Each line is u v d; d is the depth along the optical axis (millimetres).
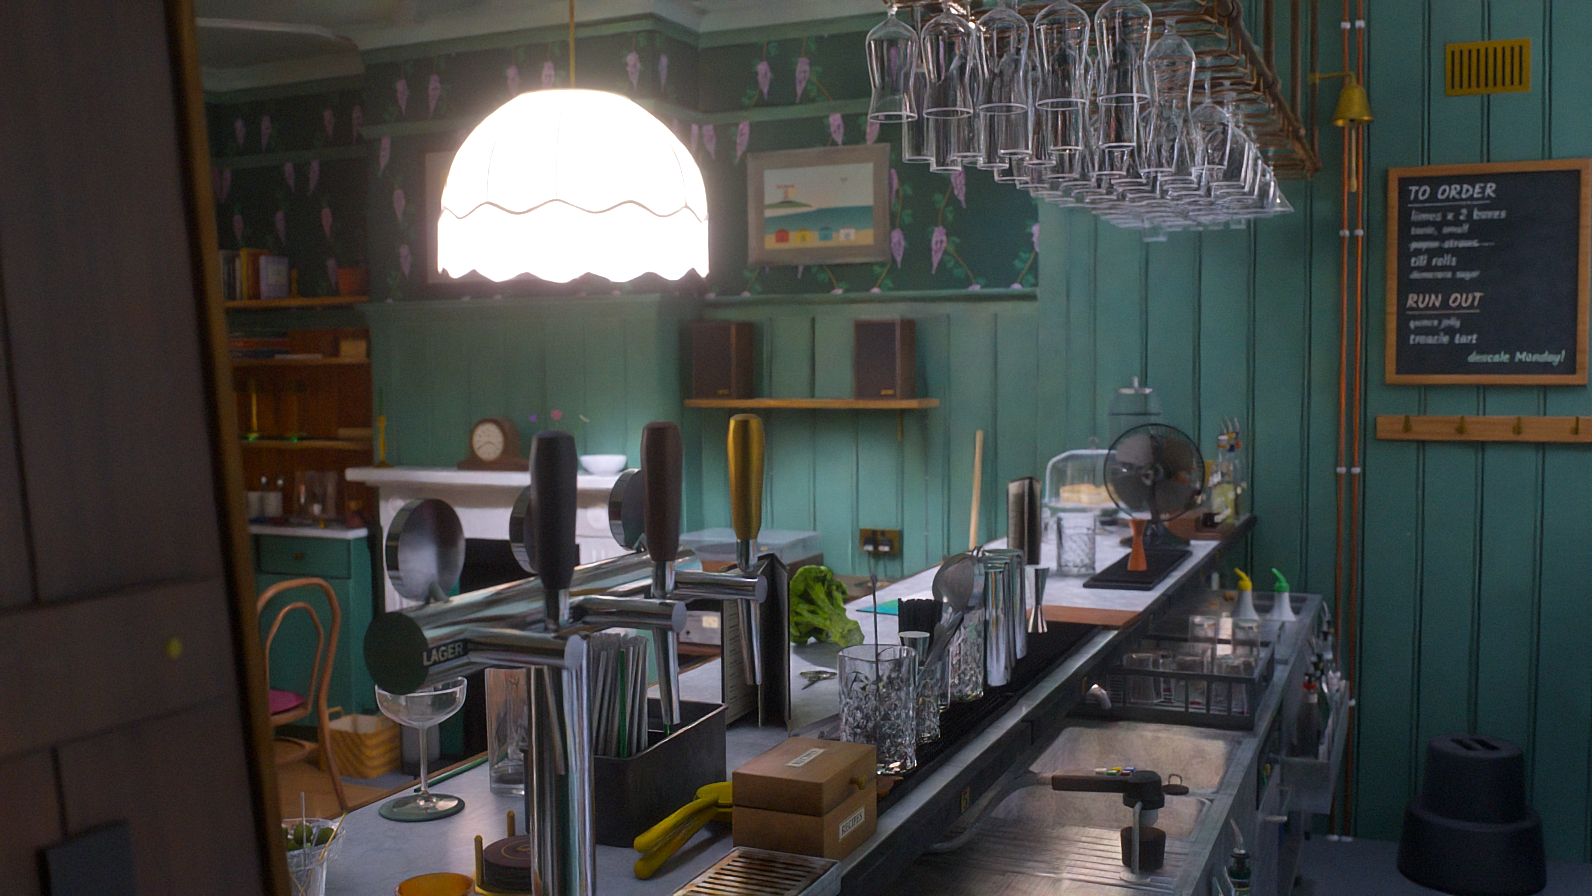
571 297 5127
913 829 1512
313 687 4512
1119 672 2933
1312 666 3280
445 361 5427
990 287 4901
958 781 1684
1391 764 4465
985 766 1754
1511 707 4312
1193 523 3917
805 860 1329
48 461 561
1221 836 2262
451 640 986
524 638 982
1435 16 4277
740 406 5057
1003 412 4910
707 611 5002
